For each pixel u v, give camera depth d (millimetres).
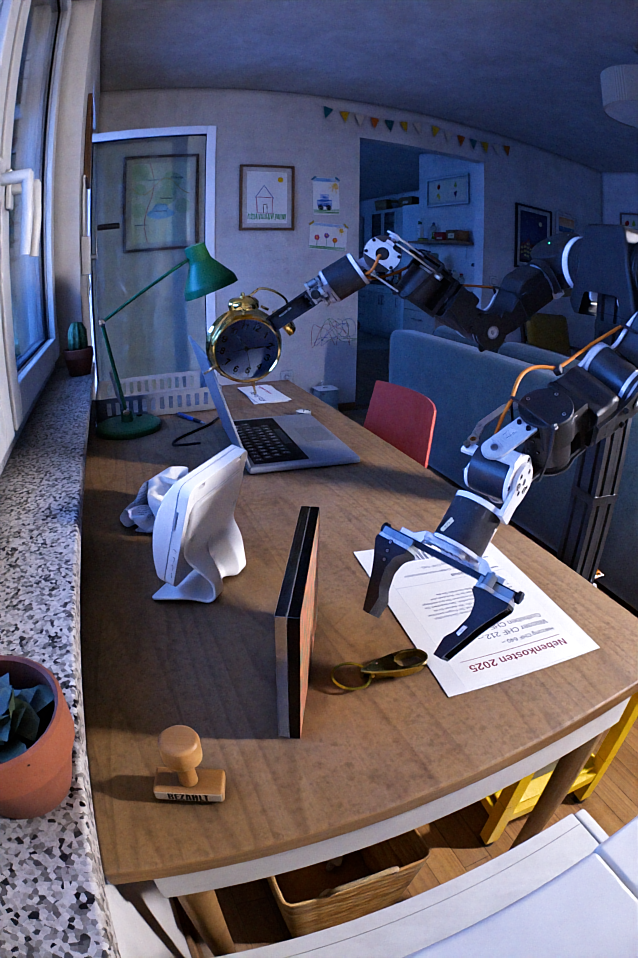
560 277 793
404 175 6237
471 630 482
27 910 179
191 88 2799
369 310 8476
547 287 790
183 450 1136
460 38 1882
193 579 659
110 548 750
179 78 2578
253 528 816
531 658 533
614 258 631
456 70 2358
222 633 585
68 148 1275
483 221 3965
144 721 455
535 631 575
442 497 924
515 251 4159
